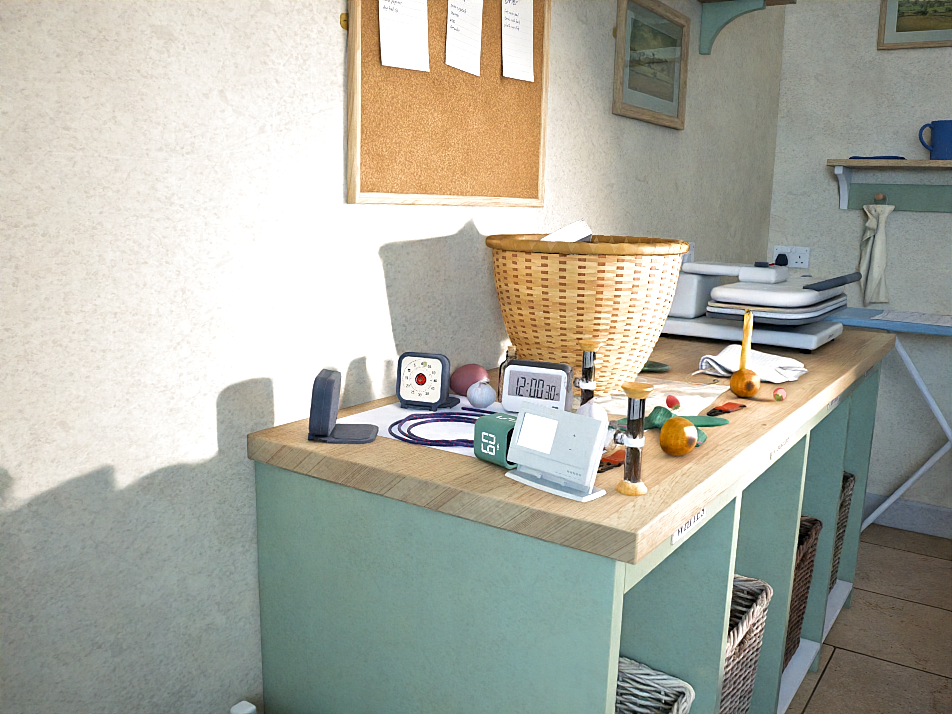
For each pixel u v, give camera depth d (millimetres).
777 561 1786
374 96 1375
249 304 1230
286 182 1259
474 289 1711
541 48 1783
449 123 1551
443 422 1342
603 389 1535
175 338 1131
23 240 941
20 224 935
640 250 1404
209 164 1139
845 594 2523
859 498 2558
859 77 3166
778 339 2104
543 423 1057
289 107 1244
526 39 1727
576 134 1983
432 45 1481
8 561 972
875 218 3129
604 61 2054
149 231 1076
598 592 963
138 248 1066
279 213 1255
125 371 1073
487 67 1628
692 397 1564
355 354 1437
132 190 1048
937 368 3160
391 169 1434
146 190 1064
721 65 2744
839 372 1849
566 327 1460
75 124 973
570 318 1452
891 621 2541
